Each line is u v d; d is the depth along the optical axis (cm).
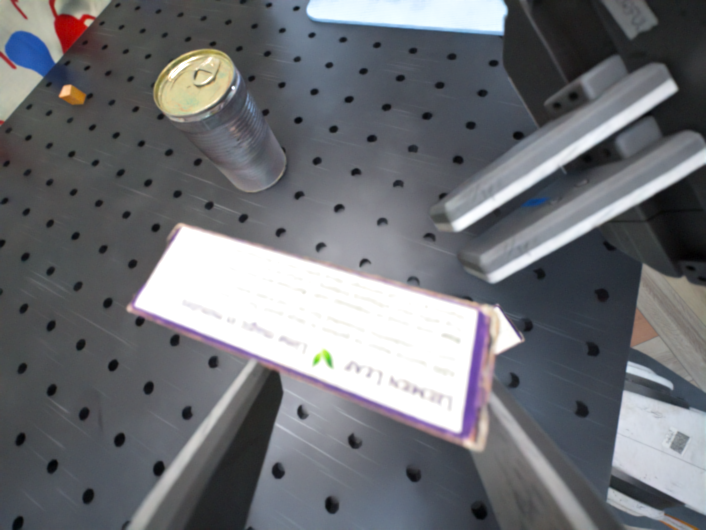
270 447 21.6
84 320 27.6
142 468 22.4
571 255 22.8
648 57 6.1
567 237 6.9
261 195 29.2
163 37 41.2
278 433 21.8
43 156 36.2
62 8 41.2
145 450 22.8
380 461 20.2
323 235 26.6
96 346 26.5
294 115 32.0
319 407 21.9
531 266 22.9
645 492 30.6
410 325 5.2
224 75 20.1
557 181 9.0
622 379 19.6
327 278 5.8
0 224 33.5
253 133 23.1
